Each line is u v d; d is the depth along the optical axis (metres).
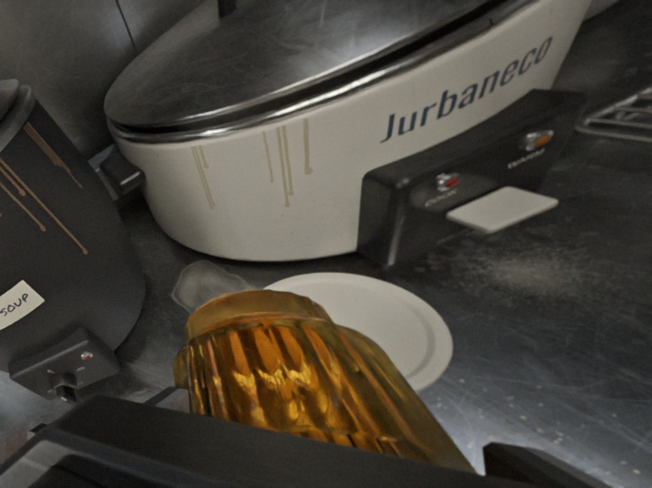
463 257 0.304
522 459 0.070
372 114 0.227
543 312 0.254
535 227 0.290
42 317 0.314
